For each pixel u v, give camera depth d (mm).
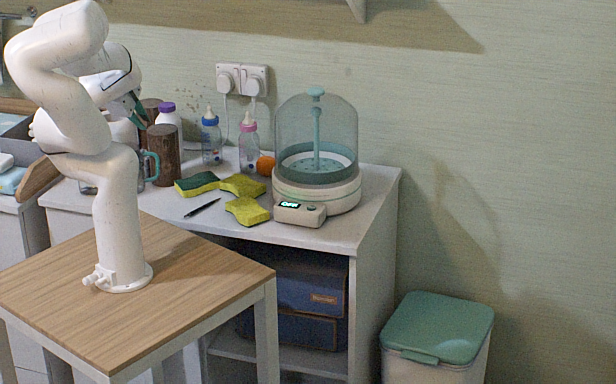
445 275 2596
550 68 2248
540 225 2436
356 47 2389
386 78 2399
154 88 2638
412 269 2622
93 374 1685
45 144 1743
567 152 2326
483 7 2237
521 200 2423
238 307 1891
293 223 2180
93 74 1835
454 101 2366
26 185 2307
